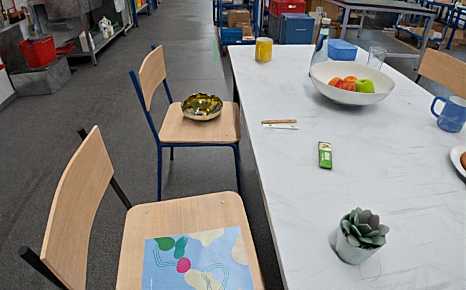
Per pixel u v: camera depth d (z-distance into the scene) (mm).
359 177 583
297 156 643
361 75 944
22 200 1412
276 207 512
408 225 473
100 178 678
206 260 708
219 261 707
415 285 376
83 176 591
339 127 755
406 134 731
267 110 833
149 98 1112
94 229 1284
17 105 2394
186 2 8090
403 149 671
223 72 3067
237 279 666
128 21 4755
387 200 526
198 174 1636
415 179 577
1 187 1485
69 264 442
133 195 1484
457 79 1274
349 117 804
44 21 3042
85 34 2992
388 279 388
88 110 2297
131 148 1846
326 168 608
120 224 1318
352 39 4521
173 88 2684
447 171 598
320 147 654
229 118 1334
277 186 559
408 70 3310
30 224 1279
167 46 3942
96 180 656
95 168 652
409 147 679
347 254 398
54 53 2708
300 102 882
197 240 760
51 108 2333
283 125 750
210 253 726
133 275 665
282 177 582
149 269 681
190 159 1755
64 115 2225
